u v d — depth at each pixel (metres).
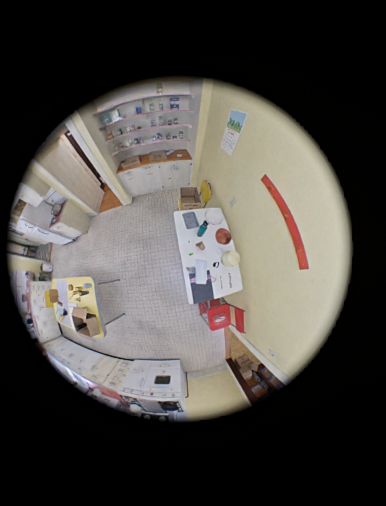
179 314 1.483
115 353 1.159
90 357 0.796
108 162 0.980
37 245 1.709
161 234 1.846
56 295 0.747
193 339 1.344
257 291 0.655
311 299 0.184
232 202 0.852
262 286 0.597
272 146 0.225
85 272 1.626
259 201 0.520
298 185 0.206
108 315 1.418
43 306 0.826
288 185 0.263
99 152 0.717
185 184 1.984
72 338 1.081
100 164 0.905
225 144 0.579
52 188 0.696
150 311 1.489
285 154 0.186
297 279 0.295
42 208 0.727
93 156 0.716
